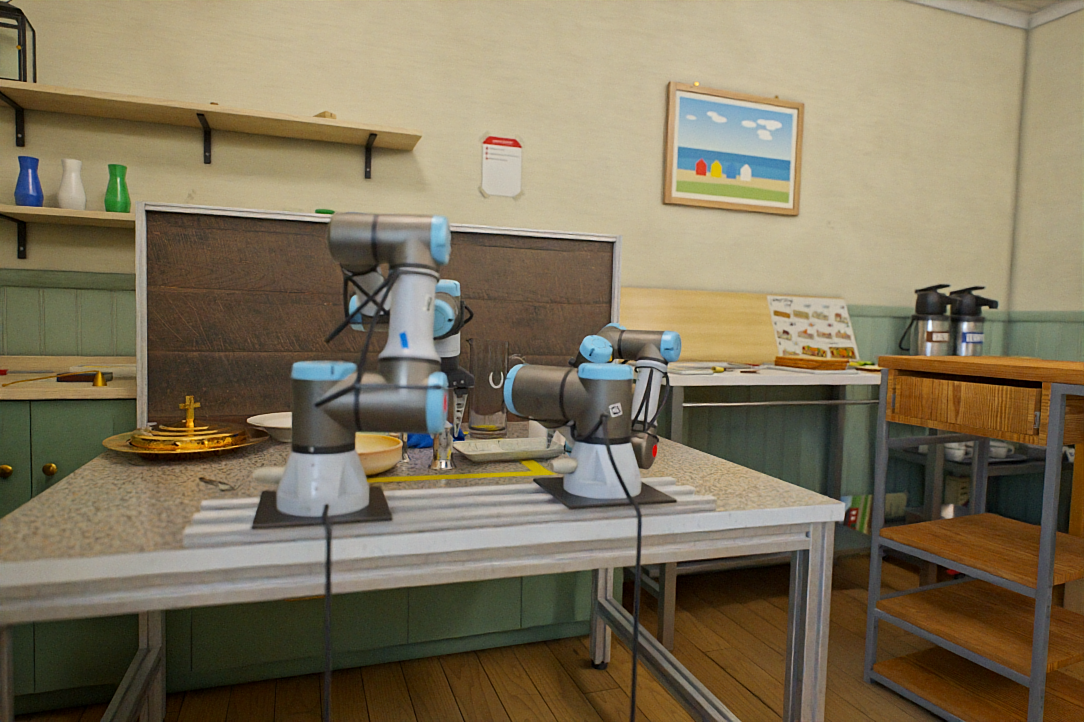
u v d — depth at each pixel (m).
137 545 0.873
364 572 0.954
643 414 1.318
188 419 1.454
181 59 2.143
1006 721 1.753
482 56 2.461
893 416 1.968
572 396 1.103
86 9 2.051
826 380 2.323
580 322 2.051
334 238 0.984
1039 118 3.295
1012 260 3.415
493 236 1.951
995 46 3.290
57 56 2.034
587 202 2.634
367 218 0.993
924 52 3.146
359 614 1.982
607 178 2.656
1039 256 3.291
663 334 1.349
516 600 2.144
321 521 0.909
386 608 2.007
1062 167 3.195
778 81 2.890
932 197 3.219
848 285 3.086
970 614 1.949
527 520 1.014
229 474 1.265
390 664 2.079
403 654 2.104
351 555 0.926
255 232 1.757
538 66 2.533
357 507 0.967
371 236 0.985
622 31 2.637
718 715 1.464
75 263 2.084
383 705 1.859
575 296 2.040
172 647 1.821
